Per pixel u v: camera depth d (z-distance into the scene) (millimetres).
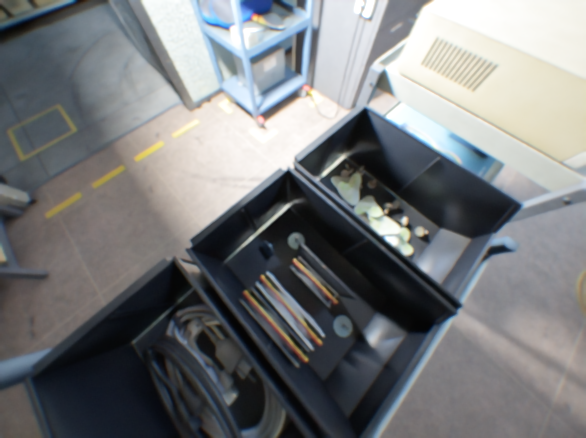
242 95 1283
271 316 260
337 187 465
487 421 750
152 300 294
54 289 950
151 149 1283
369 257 309
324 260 407
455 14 307
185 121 1378
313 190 297
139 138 1321
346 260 411
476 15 306
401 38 1193
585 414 752
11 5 1704
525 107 305
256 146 1286
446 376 807
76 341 223
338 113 1397
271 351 228
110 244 1036
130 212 1108
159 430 278
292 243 418
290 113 1400
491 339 856
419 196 415
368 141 418
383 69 399
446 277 359
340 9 998
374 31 955
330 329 358
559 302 911
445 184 352
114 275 975
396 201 441
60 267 991
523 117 314
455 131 386
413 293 278
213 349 348
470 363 823
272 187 320
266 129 1343
